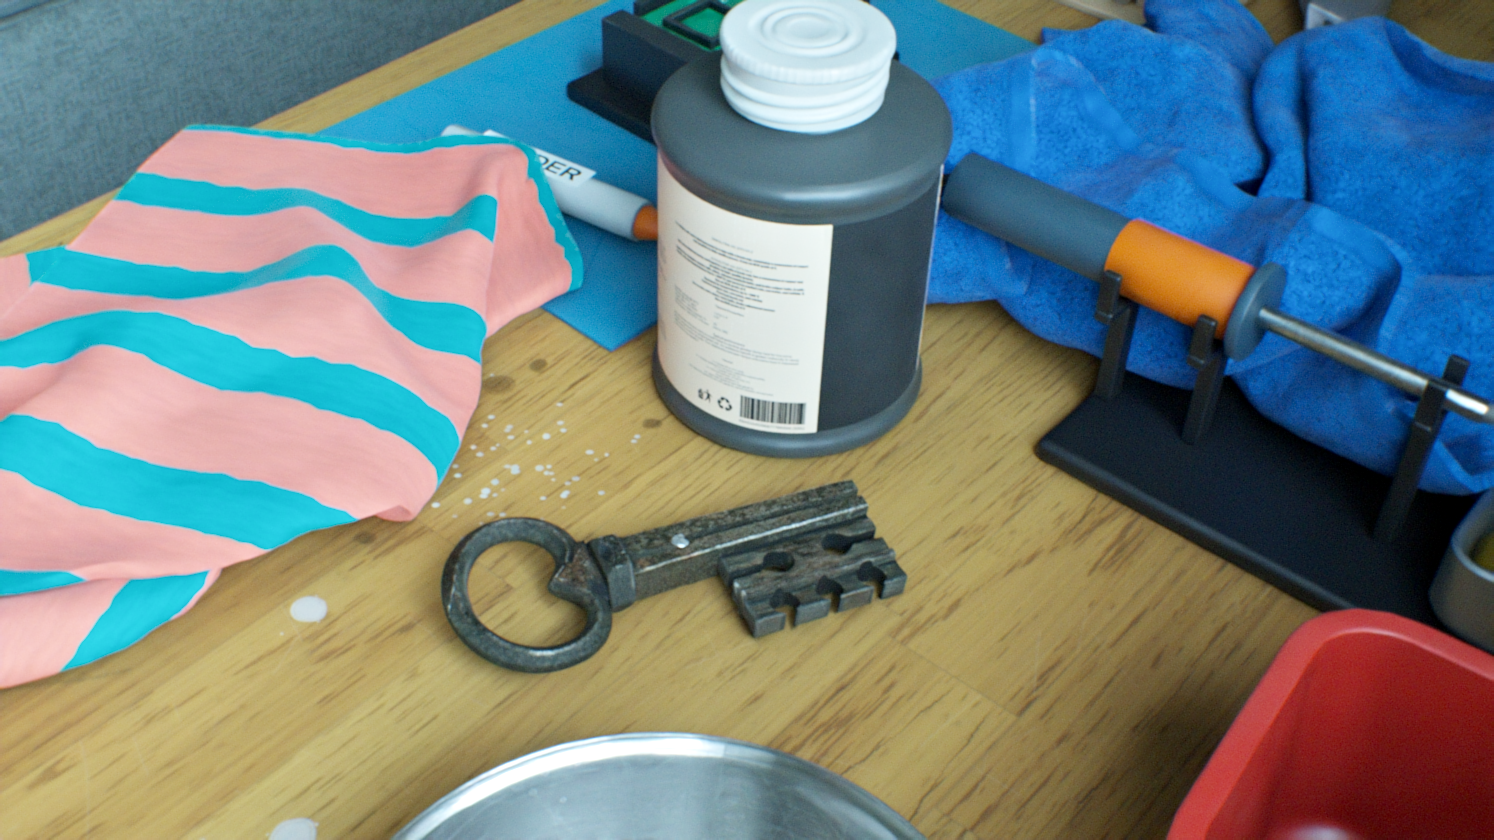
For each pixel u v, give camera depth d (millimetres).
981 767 447
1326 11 750
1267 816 419
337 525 505
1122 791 443
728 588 492
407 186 633
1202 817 352
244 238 605
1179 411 547
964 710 461
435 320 562
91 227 611
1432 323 504
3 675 446
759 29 484
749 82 477
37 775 434
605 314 584
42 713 449
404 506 490
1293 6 780
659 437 540
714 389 526
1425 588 491
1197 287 496
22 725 446
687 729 453
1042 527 516
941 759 448
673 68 653
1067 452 530
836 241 482
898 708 461
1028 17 763
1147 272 504
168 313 539
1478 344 499
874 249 489
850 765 446
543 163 624
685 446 537
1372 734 410
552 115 681
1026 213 525
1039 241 525
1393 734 407
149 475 498
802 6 496
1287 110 597
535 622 479
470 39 729
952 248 565
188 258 598
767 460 534
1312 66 591
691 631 479
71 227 614
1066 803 439
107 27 1240
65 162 1265
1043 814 436
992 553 507
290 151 653
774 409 522
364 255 580
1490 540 480
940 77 598
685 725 454
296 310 544
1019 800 439
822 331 503
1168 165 574
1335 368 505
